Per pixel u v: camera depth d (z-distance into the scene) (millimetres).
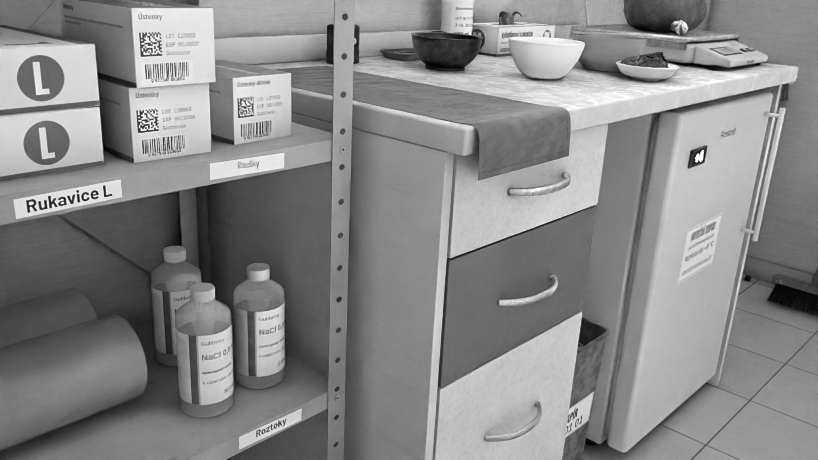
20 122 759
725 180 1763
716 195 1745
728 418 1988
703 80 1495
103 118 888
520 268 1164
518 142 1003
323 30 1510
